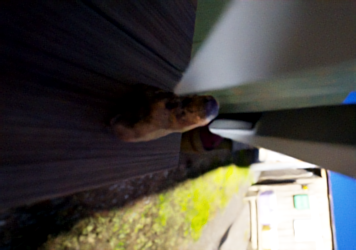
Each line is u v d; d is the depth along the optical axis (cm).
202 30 35.7
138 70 10.6
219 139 113.8
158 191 93.0
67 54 6.9
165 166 12.3
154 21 12.5
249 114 6.5
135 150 9.8
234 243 220.0
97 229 60.9
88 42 7.8
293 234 303.3
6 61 5.3
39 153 5.9
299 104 172.7
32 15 6.0
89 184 7.3
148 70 11.5
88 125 7.5
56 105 6.4
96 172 7.6
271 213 279.6
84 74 7.5
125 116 7.3
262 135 5.2
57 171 6.3
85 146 7.3
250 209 344.8
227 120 6.9
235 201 241.6
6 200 5.1
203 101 8.1
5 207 5.1
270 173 537.5
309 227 292.4
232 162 242.7
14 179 5.3
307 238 287.0
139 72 10.7
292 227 307.4
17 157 5.4
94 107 7.8
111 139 8.5
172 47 14.6
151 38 12.0
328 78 69.3
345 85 80.0
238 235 241.9
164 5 14.0
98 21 8.3
